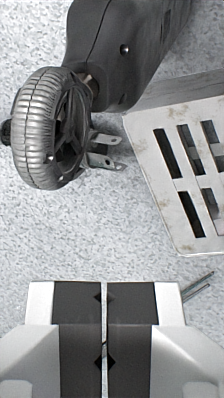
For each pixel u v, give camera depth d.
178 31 0.372
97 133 0.439
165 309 0.150
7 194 0.522
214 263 0.485
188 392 0.127
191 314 0.516
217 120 0.391
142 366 0.150
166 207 0.433
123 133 0.459
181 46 0.415
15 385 0.129
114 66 0.299
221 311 0.504
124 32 0.303
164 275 0.506
